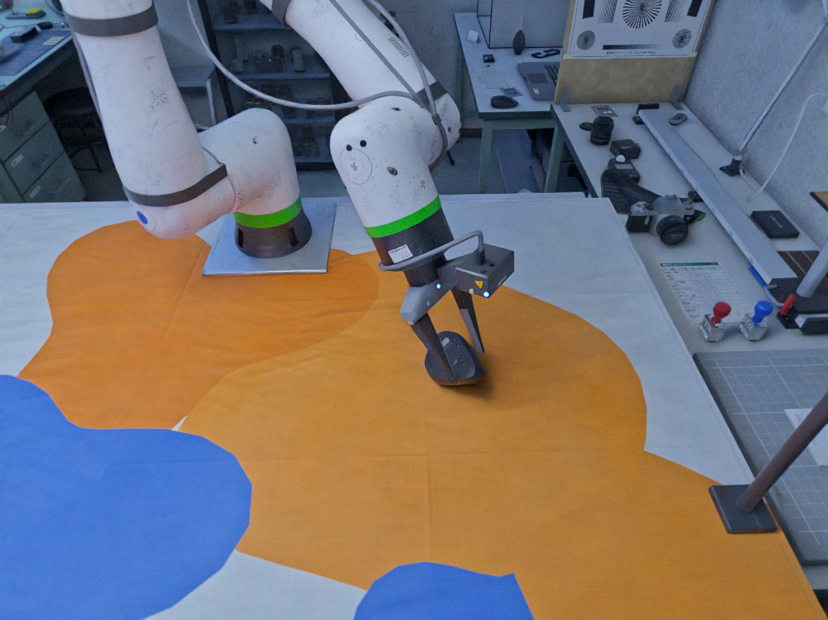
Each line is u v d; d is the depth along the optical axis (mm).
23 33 2353
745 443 860
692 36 1728
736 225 1284
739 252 1257
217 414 798
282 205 1003
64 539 664
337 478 722
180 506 694
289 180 992
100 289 1003
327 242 1091
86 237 1122
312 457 745
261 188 944
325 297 984
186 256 1074
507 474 725
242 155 890
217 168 849
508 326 929
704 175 1454
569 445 758
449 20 2924
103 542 661
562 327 926
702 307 1122
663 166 1551
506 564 640
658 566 638
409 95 666
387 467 734
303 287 1005
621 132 1709
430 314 951
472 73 2242
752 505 660
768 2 1442
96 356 882
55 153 2321
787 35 1374
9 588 623
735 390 937
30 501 700
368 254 1077
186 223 842
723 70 1655
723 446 755
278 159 948
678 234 1237
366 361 872
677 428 777
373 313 953
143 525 676
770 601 610
